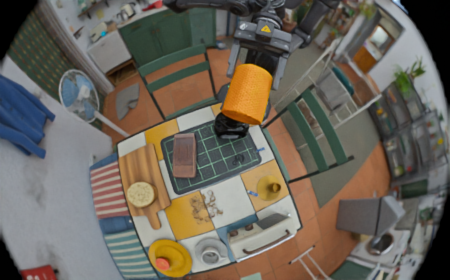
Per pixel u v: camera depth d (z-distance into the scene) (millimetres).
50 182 349
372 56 1254
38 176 256
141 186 419
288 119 1368
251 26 181
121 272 483
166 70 1585
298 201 1119
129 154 485
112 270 506
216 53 1692
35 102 212
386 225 339
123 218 657
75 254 304
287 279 856
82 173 694
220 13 1410
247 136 526
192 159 457
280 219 355
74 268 226
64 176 492
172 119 554
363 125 1413
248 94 216
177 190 465
